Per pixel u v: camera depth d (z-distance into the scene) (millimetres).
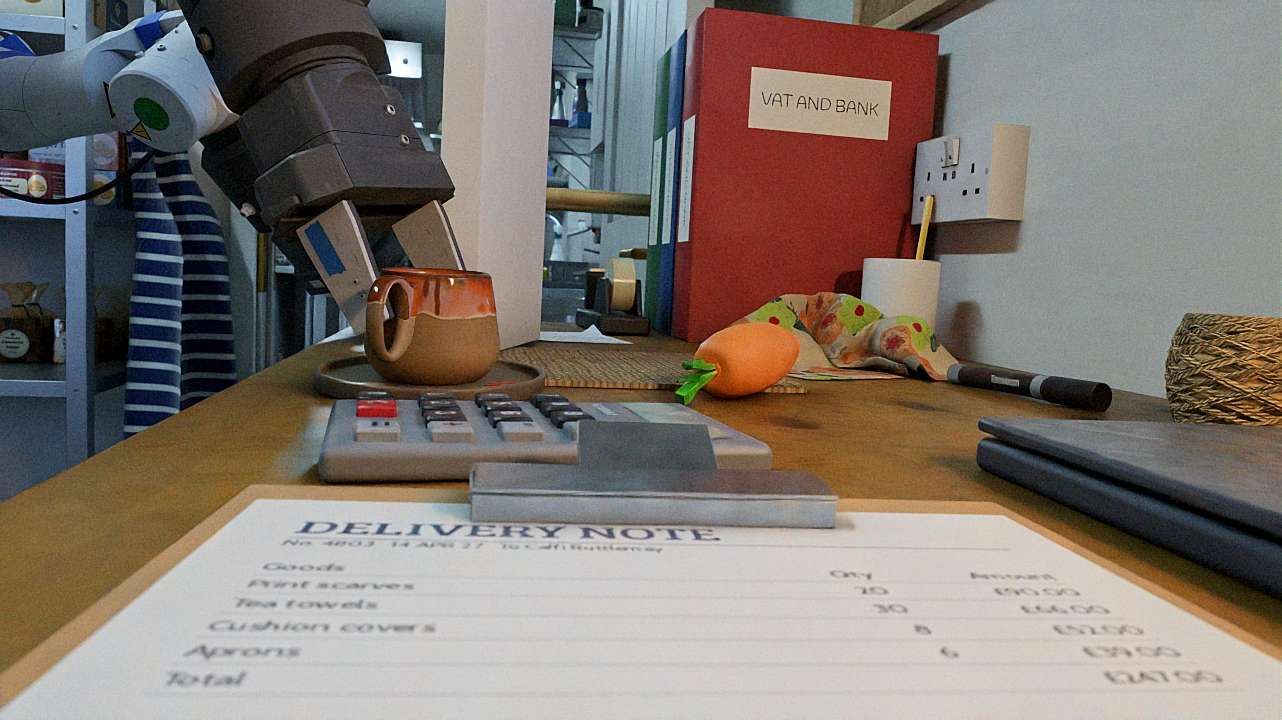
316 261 441
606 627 165
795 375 653
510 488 228
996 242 874
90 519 224
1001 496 305
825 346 733
